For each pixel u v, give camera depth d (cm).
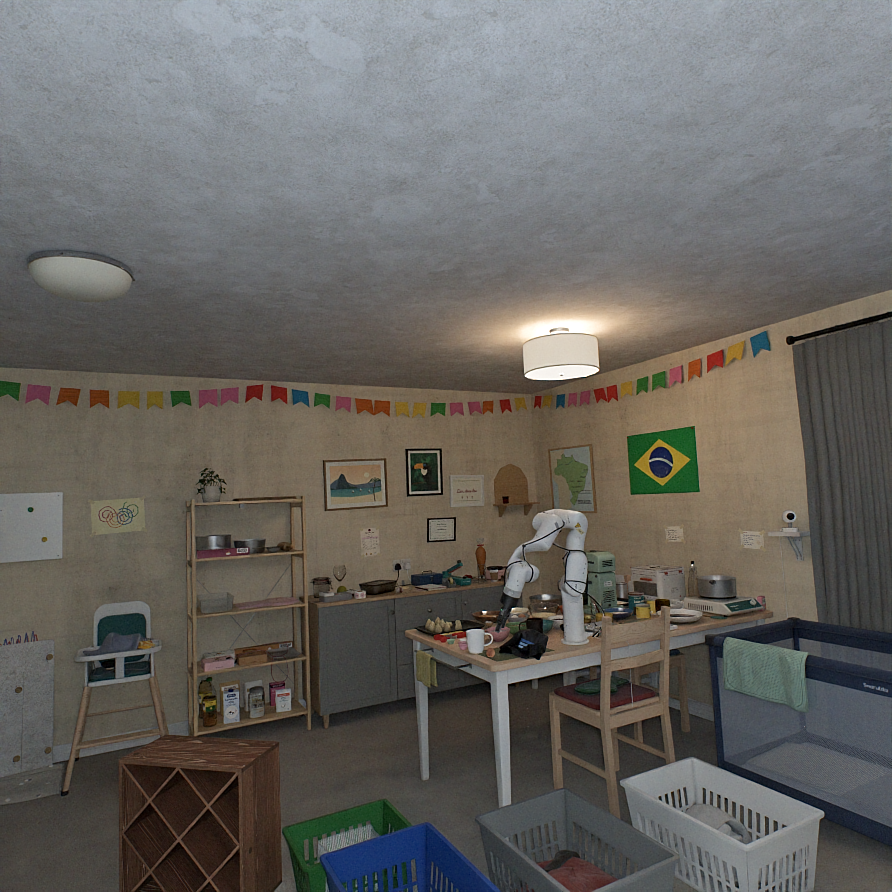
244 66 128.9
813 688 253.9
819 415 321.3
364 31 120.8
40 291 251.2
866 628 300.7
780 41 128.5
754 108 150.8
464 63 130.9
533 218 205.1
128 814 234.5
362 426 477.5
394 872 239.5
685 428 404.9
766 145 167.4
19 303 264.1
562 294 283.8
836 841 251.0
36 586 371.3
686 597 367.5
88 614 382.4
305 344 351.2
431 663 299.0
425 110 146.0
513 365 431.3
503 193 187.4
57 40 119.6
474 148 162.7
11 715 352.9
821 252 246.5
